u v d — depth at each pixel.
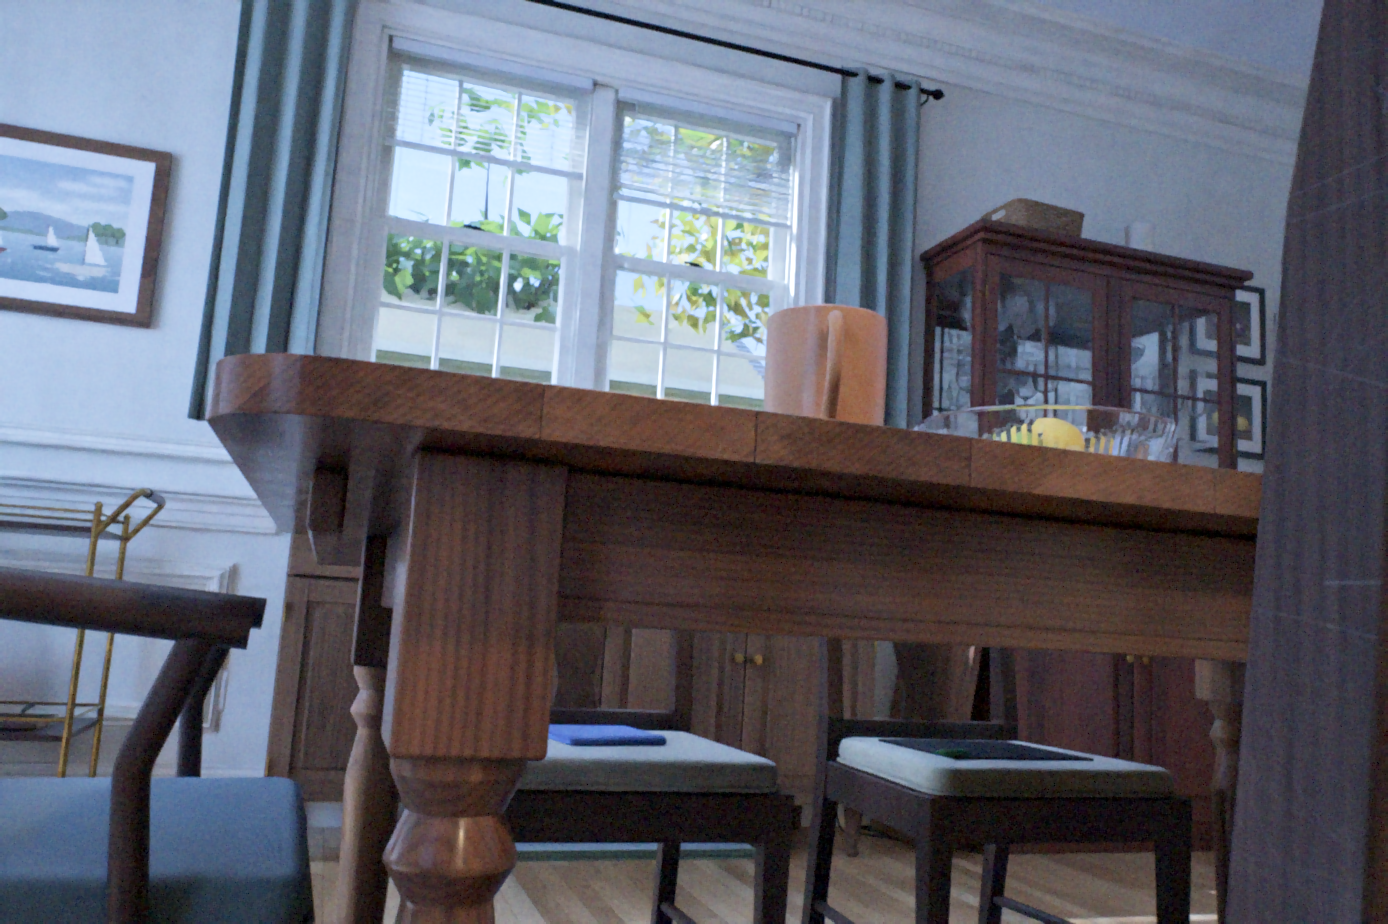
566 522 0.601
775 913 1.458
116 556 3.071
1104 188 4.377
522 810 1.378
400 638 0.543
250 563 3.193
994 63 4.207
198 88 3.303
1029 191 4.256
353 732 2.749
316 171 3.299
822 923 1.917
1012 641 0.678
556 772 1.401
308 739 2.714
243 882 0.721
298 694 2.725
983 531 0.686
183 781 1.059
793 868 2.986
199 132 3.289
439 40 3.563
